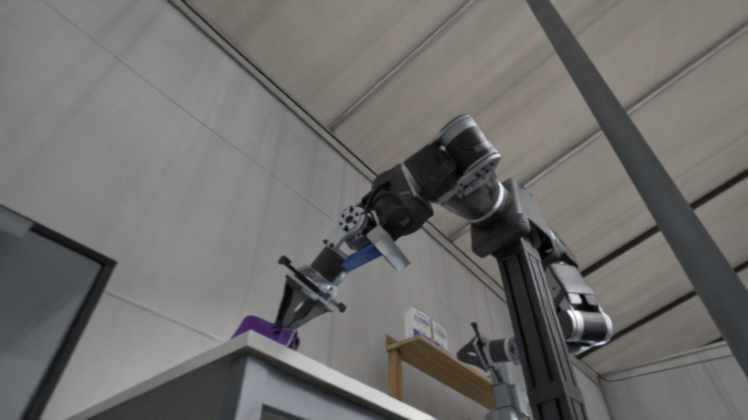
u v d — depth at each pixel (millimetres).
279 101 2093
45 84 1184
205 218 1425
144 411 701
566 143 2758
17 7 1219
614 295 3858
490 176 750
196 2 1921
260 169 1753
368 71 2257
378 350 1849
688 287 4023
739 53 2556
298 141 2069
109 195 1197
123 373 1027
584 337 814
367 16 2081
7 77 1110
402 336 2034
